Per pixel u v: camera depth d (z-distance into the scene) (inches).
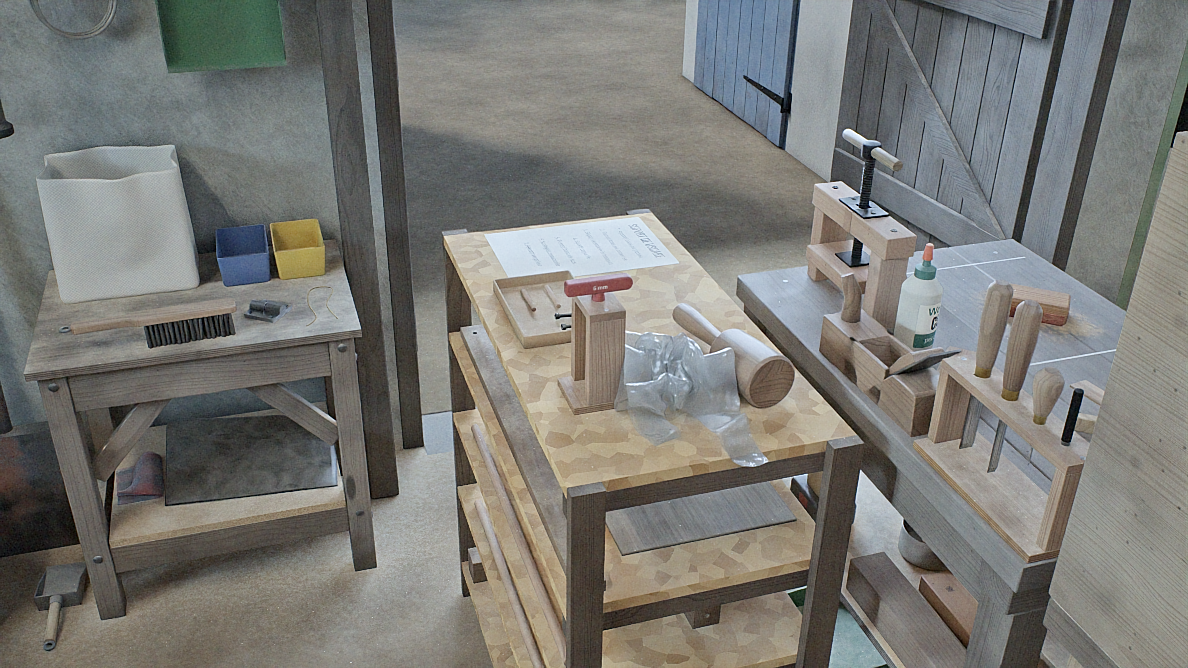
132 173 92.32
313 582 96.67
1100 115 121.70
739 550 61.53
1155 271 39.17
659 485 55.14
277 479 95.80
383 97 96.53
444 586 96.46
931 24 141.86
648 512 63.98
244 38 88.08
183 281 90.95
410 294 106.18
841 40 172.09
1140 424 40.85
